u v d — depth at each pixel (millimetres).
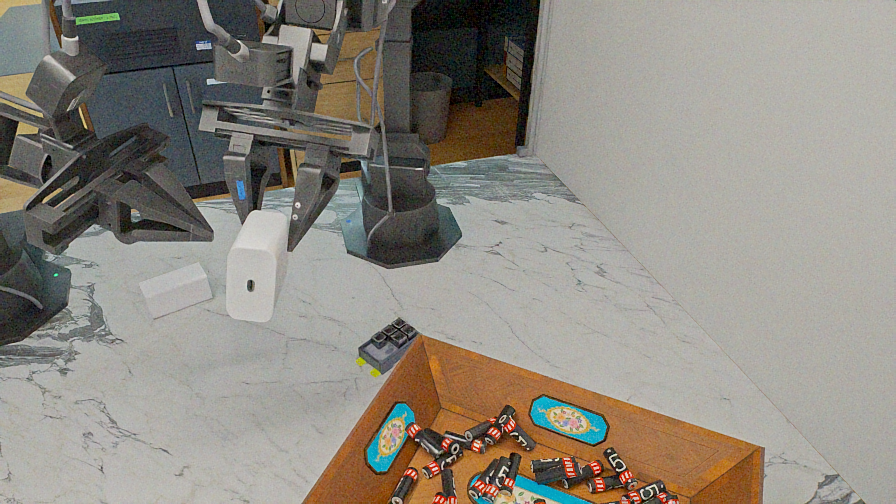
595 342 875
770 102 705
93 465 694
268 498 669
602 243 1070
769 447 734
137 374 807
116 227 488
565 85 1152
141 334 867
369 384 804
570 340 877
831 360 687
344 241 1050
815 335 704
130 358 829
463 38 3102
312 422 753
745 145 755
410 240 1024
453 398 731
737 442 636
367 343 834
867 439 657
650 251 992
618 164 1033
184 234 498
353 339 870
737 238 799
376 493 628
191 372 813
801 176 683
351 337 873
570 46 1108
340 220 1110
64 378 797
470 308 928
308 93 509
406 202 1010
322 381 806
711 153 816
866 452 661
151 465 697
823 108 638
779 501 675
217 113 512
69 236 463
